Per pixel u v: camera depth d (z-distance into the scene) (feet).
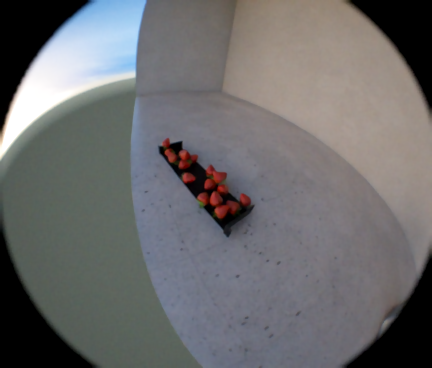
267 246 1.149
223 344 0.499
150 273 0.841
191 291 0.804
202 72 6.472
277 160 2.266
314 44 2.262
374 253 0.977
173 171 1.717
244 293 0.830
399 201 1.455
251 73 5.345
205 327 0.603
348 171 2.637
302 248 1.142
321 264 1.000
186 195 1.469
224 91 7.627
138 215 1.194
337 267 0.949
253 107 5.306
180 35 4.243
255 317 0.679
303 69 3.226
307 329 0.521
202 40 4.930
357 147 2.673
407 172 1.115
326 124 3.421
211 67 6.445
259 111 4.897
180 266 0.936
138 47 3.765
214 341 0.517
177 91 6.674
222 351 0.448
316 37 1.995
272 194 1.649
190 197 1.457
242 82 6.087
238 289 0.853
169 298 0.732
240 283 0.891
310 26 1.811
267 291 0.843
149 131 2.502
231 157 2.114
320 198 1.715
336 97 2.723
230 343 0.508
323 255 1.074
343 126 2.903
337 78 2.361
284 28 2.678
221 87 7.699
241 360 0.374
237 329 0.603
